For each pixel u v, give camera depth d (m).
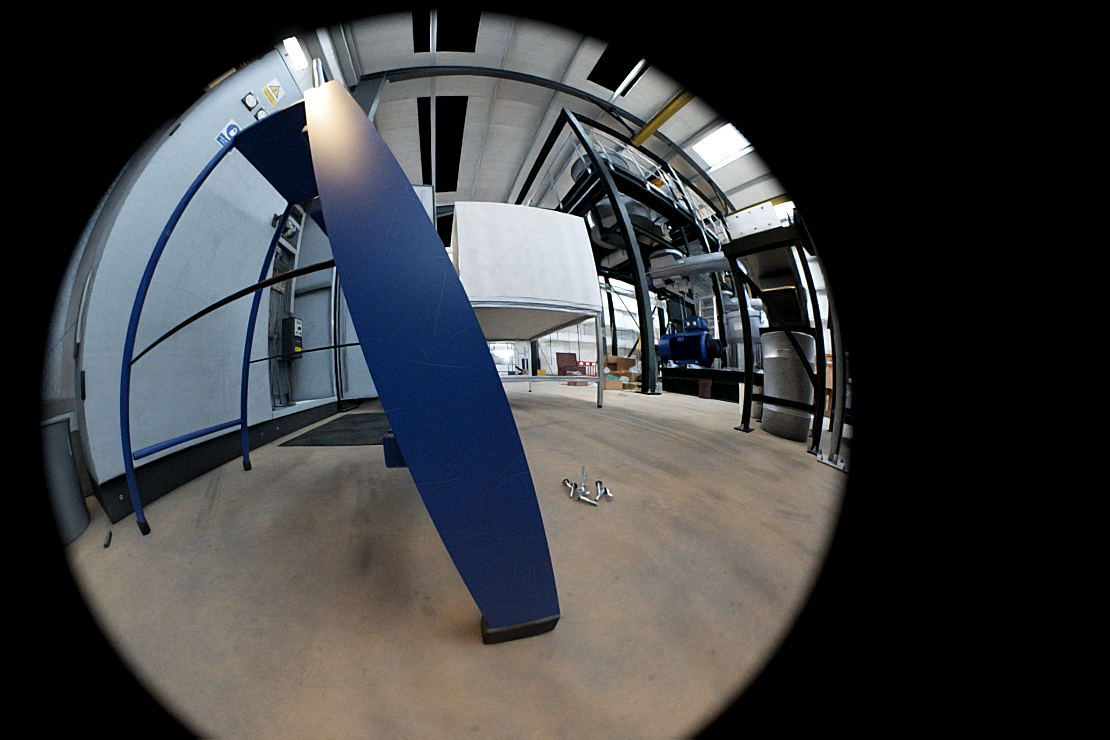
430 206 1.479
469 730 0.054
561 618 0.151
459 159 4.090
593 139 2.283
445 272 0.106
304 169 0.250
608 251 4.580
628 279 5.868
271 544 0.255
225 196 0.291
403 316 0.108
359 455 0.689
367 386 1.654
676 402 1.532
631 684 0.051
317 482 0.489
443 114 2.259
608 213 2.665
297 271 0.119
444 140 3.251
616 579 0.176
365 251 0.102
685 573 0.132
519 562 0.126
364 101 1.006
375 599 0.194
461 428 0.115
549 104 1.487
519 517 0.122
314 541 0.282
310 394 1.606
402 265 0.104
